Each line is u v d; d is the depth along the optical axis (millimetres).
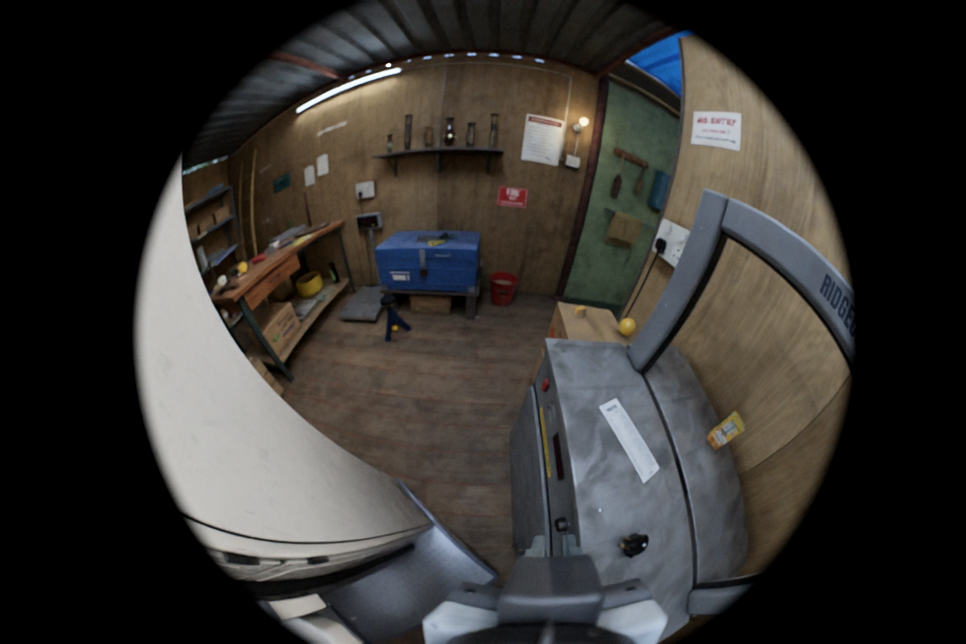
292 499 92
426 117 971
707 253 244
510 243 1779
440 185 1403
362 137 986
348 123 845
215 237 716
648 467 290
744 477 180
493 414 1140
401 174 1298
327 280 1770
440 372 1321
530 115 988
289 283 1704
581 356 513
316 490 147
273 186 981
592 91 742
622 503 244
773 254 91
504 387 1285
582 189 1411
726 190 270
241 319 1380
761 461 144
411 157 1206
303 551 50
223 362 84
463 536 632
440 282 1491
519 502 600
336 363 1245
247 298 603
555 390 444
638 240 1664
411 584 333
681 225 540
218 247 830
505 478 871
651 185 1255
